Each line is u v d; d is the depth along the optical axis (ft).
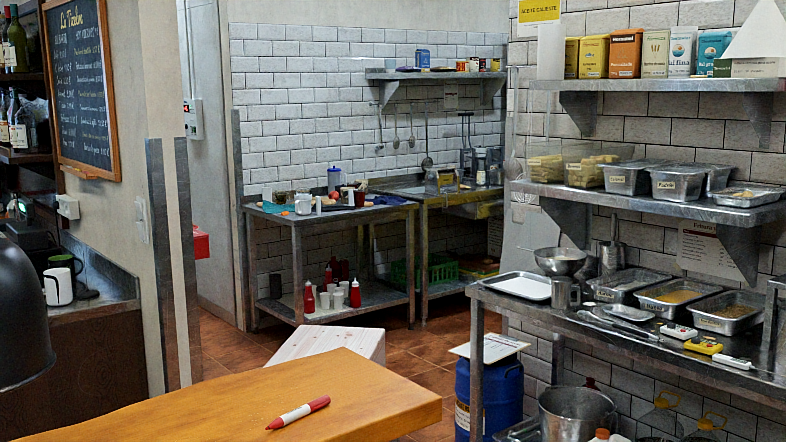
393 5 16.969
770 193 7.278
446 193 15.708
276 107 15.470
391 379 4.155
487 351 10.216
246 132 15.125
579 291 8.069
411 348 14.808
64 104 9.812
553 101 9.985
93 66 8.471
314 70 15.906
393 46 17.118
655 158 8.771
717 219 7.132
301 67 15.691
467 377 10.110
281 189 15.845
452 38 18.206
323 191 16.462
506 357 10.050
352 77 16.542
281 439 3.476
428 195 15.815
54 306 8.054
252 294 15.548
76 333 7.946
